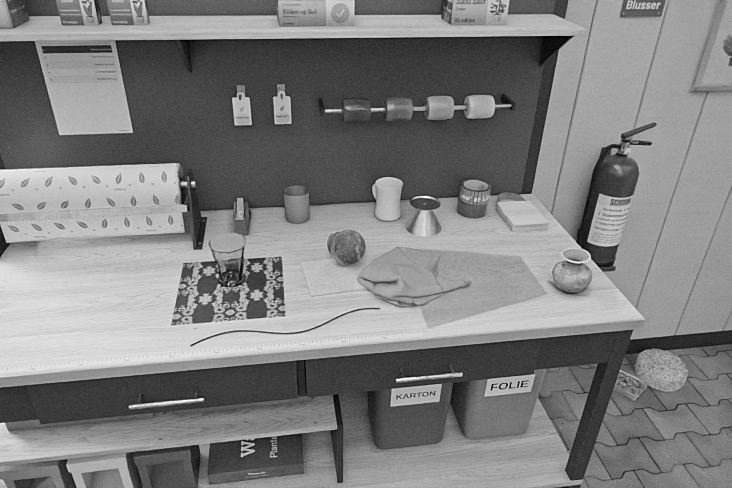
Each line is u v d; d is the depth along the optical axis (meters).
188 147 1.826
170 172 1.663
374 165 1.960
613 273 2.452
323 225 1.881
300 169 1.925
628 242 2.377
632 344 2.696
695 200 2.320
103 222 1.684
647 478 2.145
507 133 1.977
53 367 1.301
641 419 2.387
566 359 1.574
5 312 1.463
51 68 1.644
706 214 2.366
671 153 2.186
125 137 1.778
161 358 1.334
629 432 2.327
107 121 1.744
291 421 1.712
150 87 1.714
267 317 1.470
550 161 2.120
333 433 1.880
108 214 1.635
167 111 1.758
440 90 1.861
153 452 1.682
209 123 1.797
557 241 1.830
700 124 2.140
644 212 2.310
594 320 1.493
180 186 1.702
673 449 2.260
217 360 1.348
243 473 1.822
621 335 1.556
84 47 1.629
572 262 1.527
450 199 2.062
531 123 1.972
